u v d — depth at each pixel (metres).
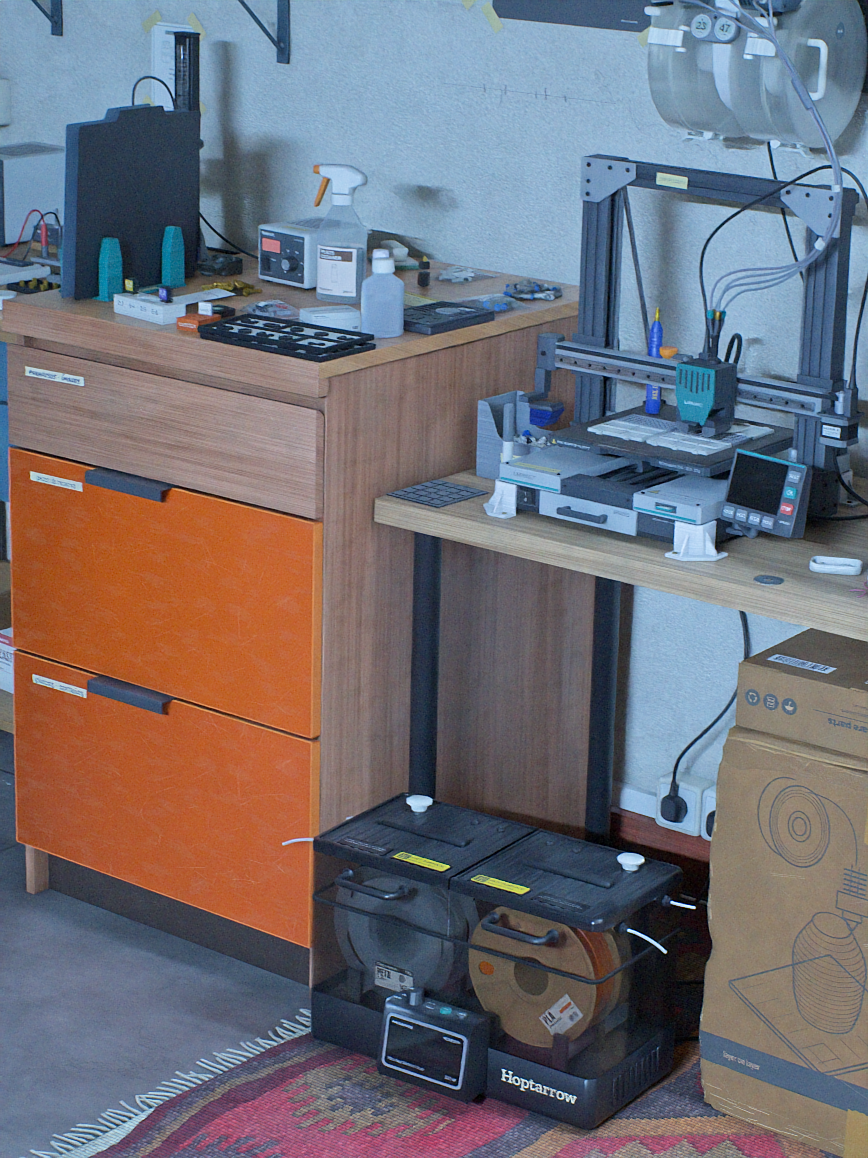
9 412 4.194
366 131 4.589
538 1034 3.744
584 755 4.516
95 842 4.282
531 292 4.239
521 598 4.286
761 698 3.624
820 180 4.081
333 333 3.929
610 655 4.381
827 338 3.779
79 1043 3.940
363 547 3.951
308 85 4.645
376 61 4.545
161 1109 3.749
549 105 4.351
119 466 4.072
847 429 3.755
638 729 4.505
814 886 3.600
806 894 3.610
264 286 4.286
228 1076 3.845
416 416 3.987
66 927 4.312
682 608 4.400
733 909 3.691
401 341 3.934
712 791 4.387
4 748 5.044
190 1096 3.787
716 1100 3.780
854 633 3.494
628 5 4.217
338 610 3.935
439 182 4.518
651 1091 3.830
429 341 3.970
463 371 4.054
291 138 4.693
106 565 4.134
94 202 4.105
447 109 4.476
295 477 3.861
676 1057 3.928
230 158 4.788
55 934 4.287
